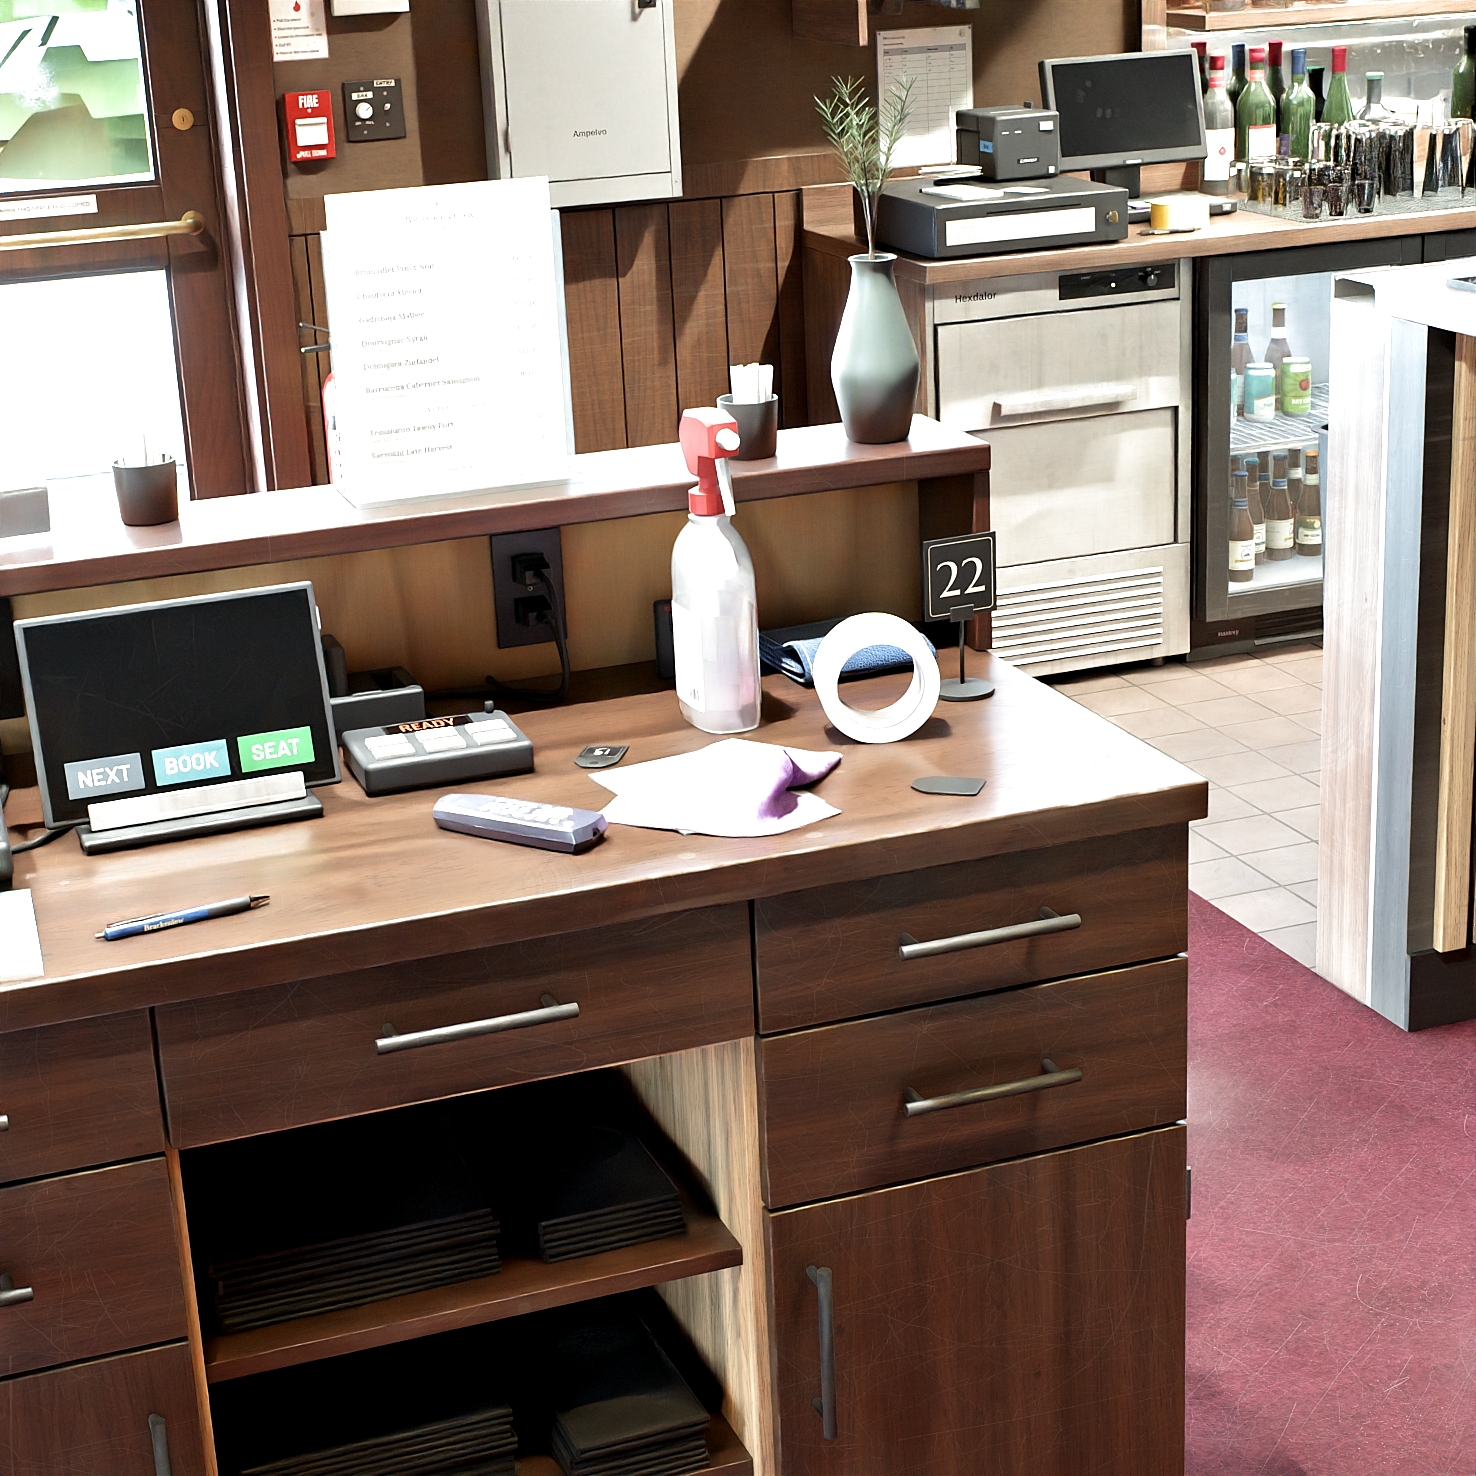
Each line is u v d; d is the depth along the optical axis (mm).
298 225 5382
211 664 2279
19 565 2311
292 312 5411
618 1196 2333
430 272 2454
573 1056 2164
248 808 2280
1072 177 5490
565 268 5596
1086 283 5374
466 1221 2267
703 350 5751
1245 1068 3856
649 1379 2420
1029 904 2273
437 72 5392
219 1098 2069
